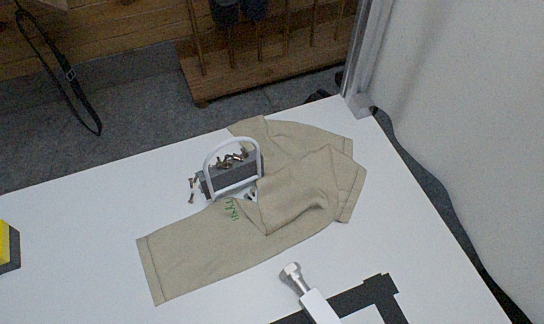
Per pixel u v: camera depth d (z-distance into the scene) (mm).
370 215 685
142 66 1866
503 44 486
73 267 627
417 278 626
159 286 611
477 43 516
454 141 641
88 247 645
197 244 649
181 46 1832
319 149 740
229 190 678
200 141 766
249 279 621
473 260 1454
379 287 617
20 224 666
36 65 1652
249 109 1835
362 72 759
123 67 1829
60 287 610
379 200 701
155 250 642
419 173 1658
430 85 626
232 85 1806
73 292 606
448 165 683
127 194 700
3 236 602
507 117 524
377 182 722
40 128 1755
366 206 694
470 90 562
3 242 597
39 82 1722
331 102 826
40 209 681
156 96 1870
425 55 619
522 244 541
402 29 656
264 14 1665
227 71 1855
